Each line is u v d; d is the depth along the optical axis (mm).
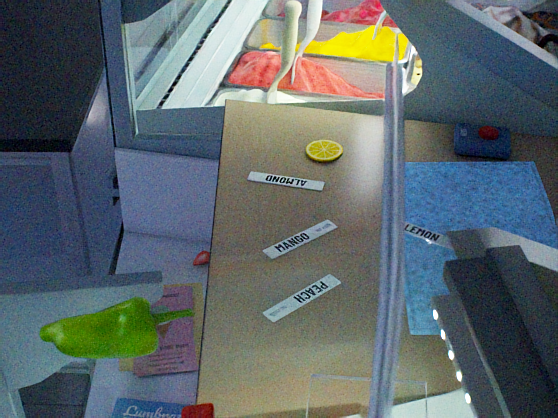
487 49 1432
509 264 835
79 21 2110
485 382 732
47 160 1730
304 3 2250
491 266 845
